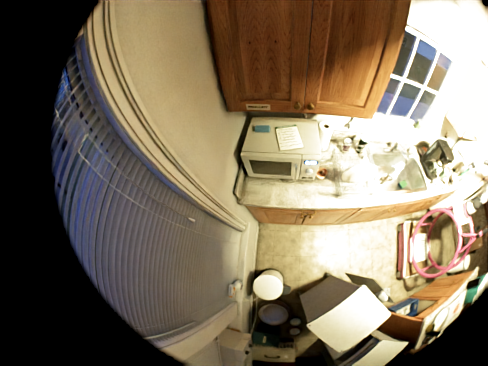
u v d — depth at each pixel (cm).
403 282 98.7
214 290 46.6
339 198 93.2
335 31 41.1
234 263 81.4
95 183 9.4
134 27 11.0
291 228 161.8
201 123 50.9
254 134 93.7
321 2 32.7
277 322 78.9
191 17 28.8
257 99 66.4
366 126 112.1
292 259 137.6
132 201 19.4
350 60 49.0
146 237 21.1
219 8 33.1
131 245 15.1
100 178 10.8
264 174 99.5
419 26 45.1
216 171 65.6
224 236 73.3
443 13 27.9
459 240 48.2
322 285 101.5
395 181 122.1
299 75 56.1
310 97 64.1
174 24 23.4
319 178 102.9
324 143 113.4
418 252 104.3
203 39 40.2
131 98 17.2
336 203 93.3
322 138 109.8
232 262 78.6
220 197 69.1
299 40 44.8
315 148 87.8
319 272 126.8
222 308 45.9
